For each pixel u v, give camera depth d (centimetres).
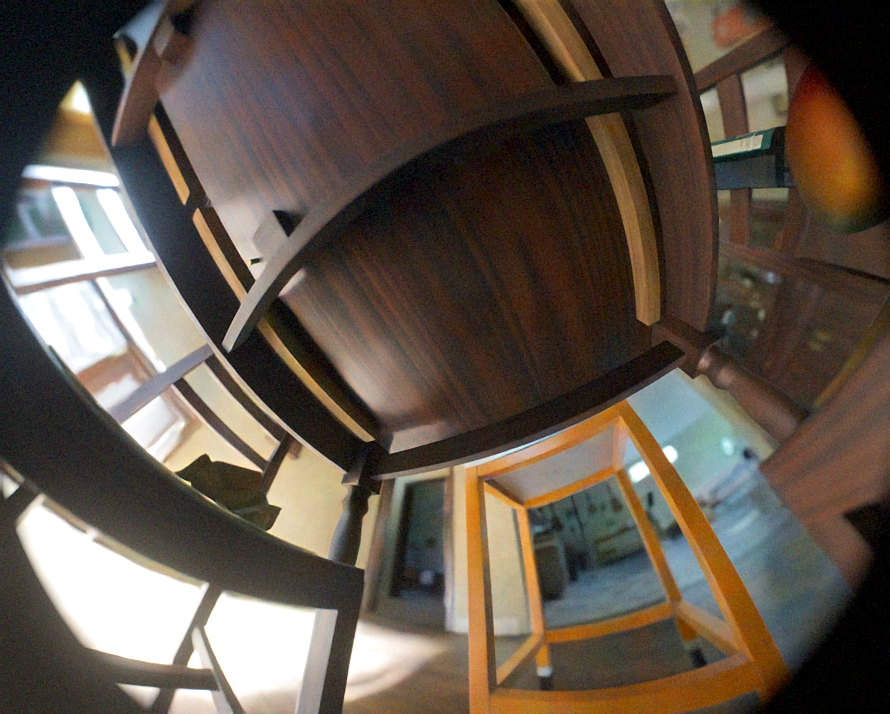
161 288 58.1
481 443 32.8
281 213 15.1
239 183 12.3
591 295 26.9
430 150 12.0
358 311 28.8
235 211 14.2
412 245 24.1
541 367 34.0
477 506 43.1
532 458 46.4
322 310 28.5
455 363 33.7
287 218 16.0
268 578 7.2
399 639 49.3
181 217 14.1
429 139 11.4
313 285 26.2
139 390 12.8
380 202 20.7
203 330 19.2
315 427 36.1
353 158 13.7
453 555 117.7
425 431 43.0
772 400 7.3
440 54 7.2
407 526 285.3
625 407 39.1
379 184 14.1
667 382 267.7
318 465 154.4
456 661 32.2
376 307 28.6
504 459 50.4
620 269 24.2
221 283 23.3
